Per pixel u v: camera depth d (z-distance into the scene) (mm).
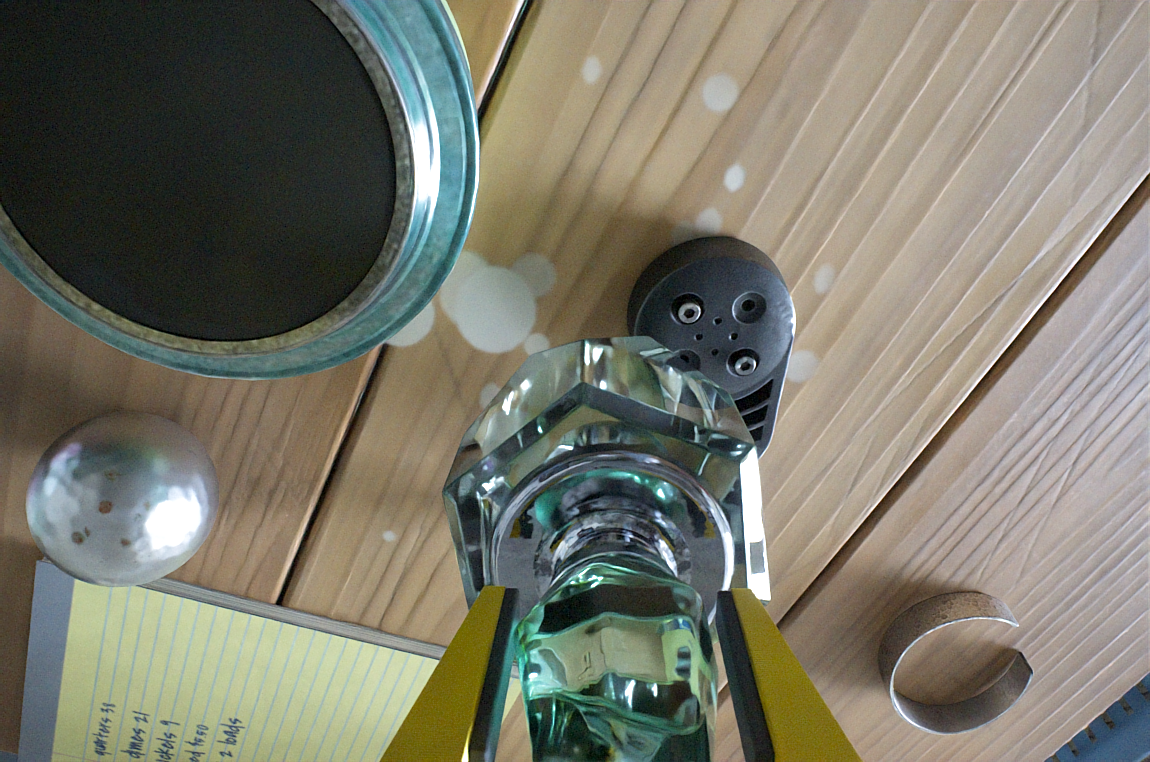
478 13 170
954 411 231
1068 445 239
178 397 214
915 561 260
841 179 193
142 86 136
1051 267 208
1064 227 203
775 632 102
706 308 195
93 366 208
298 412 219
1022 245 205
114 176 143
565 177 190
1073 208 200
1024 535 257
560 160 188
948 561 261
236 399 215
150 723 272
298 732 278
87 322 166
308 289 156
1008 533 256
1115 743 1228
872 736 307
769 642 100
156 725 273
